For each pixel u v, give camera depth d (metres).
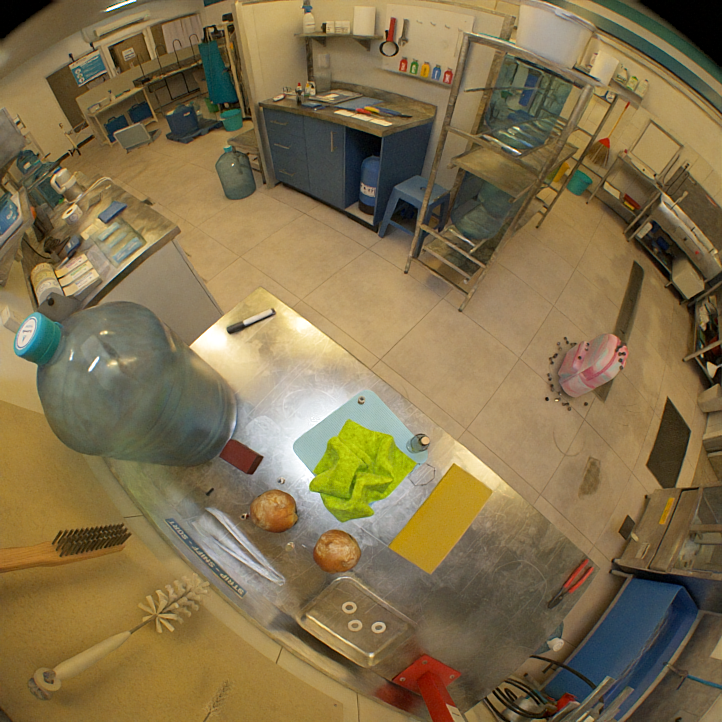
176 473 0.669
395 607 0.589
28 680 0.068
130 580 0.328
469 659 0.538
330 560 0.568
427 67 0.870
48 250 0.806
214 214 2.013
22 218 0.422
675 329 1.827
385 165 1.362
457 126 1.183
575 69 0.413
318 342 0.764
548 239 2.001
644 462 1.493
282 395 0.725
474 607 0.583
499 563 0.614
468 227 1.637
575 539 1.377
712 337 1.641
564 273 1.899
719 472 1.373
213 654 0.312
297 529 0.641
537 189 0.808
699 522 1.010
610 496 1.441
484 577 0.605
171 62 2.154
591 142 1.063
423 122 1.199
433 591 0.599
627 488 1.449
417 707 0.440
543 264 1.911
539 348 1.706
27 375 0.469
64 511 0.319
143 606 0.271
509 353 1.691
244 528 0.638
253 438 0.696
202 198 2.085
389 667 0.538
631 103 0.957
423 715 0.411
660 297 1.923
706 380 1.689
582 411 1.595
